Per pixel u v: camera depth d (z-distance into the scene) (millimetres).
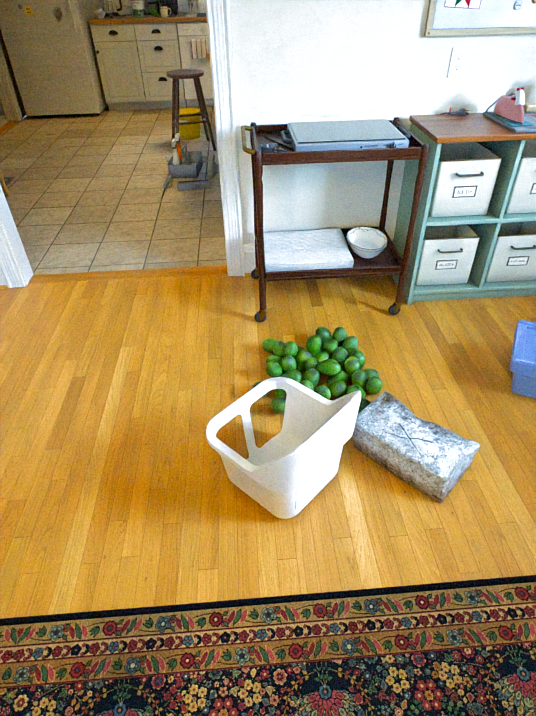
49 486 1624
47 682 1174
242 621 1275
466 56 2116
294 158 1874
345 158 1889
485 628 1252
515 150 2027
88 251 2968
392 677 1170
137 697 1146
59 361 2140
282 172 2376
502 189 2145
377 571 1379
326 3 1965
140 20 5243
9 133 5142
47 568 1402
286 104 2187
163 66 5557
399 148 1881
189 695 1147
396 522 1499
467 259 2358
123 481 1635
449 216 2214
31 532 1492
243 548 1440
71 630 1265
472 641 1229
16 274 2602
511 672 1174
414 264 2304
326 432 1276
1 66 5204
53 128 5268
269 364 1962
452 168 2075
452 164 2064
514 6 1999
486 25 2038
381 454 1633
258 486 1429
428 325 2306
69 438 1788
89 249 2990
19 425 1844
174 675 1180
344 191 2458
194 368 2088
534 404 1886
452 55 2109
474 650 1213
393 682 1162
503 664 1188
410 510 1531
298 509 1466
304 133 1985
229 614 1289
